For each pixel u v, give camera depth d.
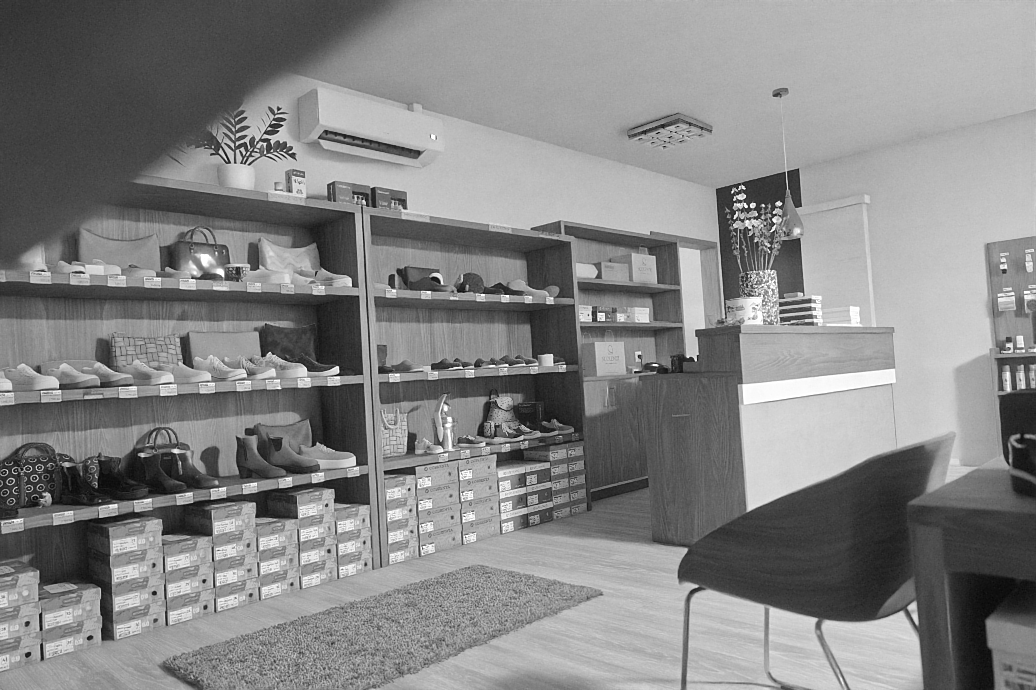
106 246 3.239
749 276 3.936
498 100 4.667
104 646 2.806
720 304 7.256
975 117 5.608
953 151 5.881
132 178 0.193
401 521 3.842
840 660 2.260
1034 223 5.511
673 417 3.841
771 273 3.922
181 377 3.216
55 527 3.108
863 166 6.367
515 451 5.074
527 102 4.731
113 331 3.319
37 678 2.521
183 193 3.224
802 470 4.027
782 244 6.891
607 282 5.499
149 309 3.435
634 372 5.844
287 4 0.111
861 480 1.466
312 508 3.491
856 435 4.610
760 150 6.129
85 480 2.956
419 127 4.422
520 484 4.489
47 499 2.926
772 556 1.574
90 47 0.120
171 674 2.480
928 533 1.226
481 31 3.725
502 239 4.755
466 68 4.157
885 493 1.480
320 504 3.522
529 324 5.262
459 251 4.834
